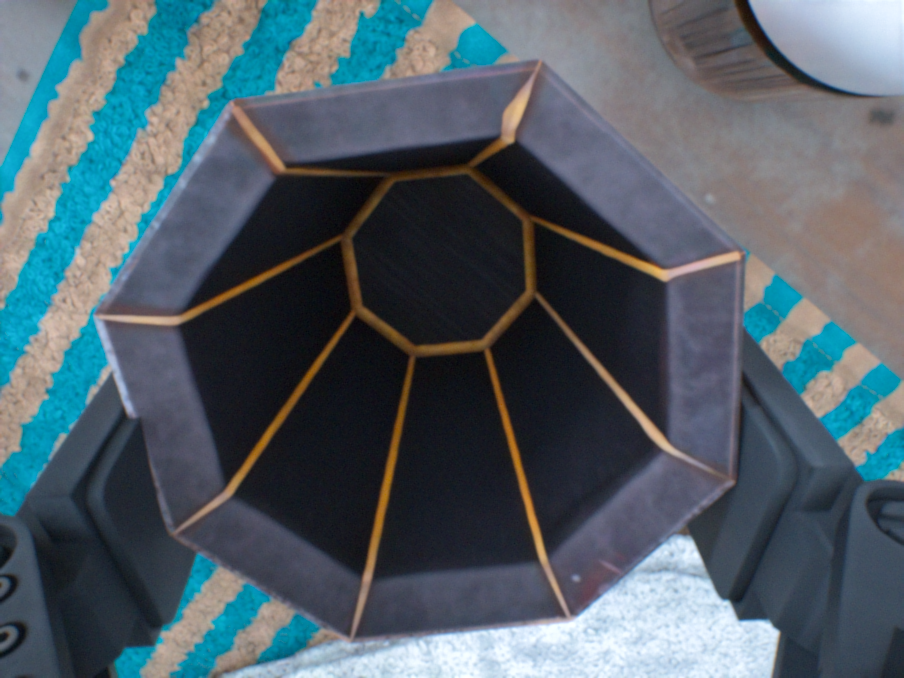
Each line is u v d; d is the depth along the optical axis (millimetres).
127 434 77
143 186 159
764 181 160
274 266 109
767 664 196
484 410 134
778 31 95
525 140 71
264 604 210
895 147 157
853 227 164
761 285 166
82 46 148
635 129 156
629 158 67
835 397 178
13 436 187
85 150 156
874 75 88
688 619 190
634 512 87
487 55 147
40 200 161
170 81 150
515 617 92
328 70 149
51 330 175
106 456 74
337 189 108
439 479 115
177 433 83
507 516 103
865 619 56
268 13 144
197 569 205
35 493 68
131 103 152
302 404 116
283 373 112
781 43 97
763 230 165
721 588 88
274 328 110
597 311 108
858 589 59
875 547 63
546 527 98
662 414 86
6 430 187
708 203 163
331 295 141
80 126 154
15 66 153
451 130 70
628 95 153
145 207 161
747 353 87
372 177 130
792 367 175
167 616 86
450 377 149
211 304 88
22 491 195
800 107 154
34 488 69
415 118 68
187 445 85
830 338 171
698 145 157
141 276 74
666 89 153
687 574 188
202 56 148
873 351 177
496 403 136
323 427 116
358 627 94
